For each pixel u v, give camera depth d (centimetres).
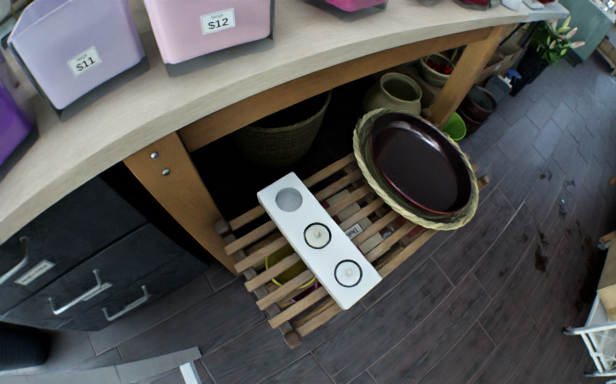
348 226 45.3
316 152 111.9
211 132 30.8
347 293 37.1
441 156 53.4
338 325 80.6
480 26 44.2
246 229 92.9
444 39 46.1
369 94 93.9
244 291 82.5
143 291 60.6
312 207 43.0
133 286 54.7
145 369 36.6
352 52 30.5
